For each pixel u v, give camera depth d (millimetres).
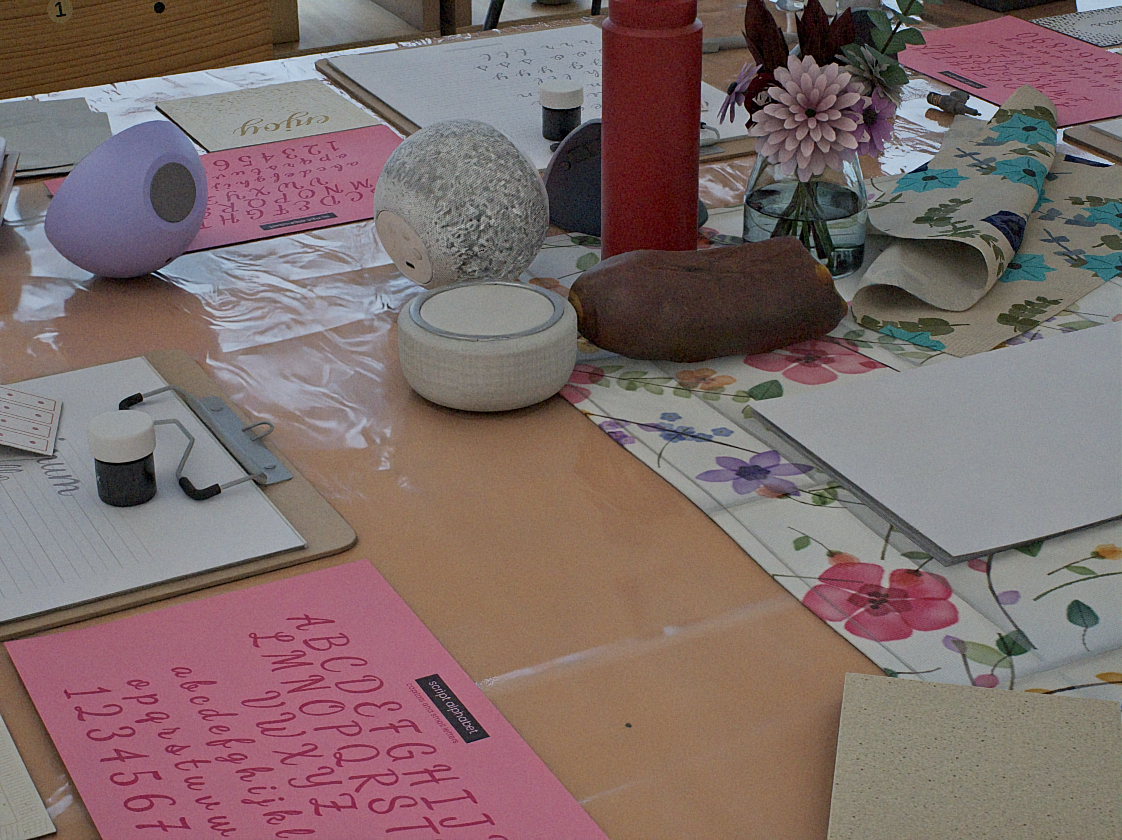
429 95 1502
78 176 1140
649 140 1121
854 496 952
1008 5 1729
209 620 856
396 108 1475
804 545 910
